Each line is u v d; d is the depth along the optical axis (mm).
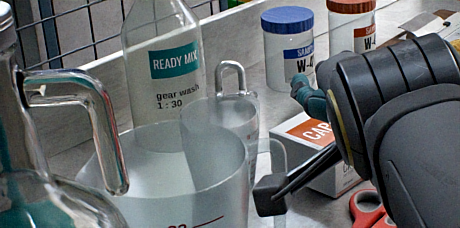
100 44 1956
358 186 809
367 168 361
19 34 886
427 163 283
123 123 982
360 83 355
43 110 889
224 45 1071
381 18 1267
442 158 280
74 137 932
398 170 298
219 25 1053
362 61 366
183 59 857
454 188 262
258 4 1096
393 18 1264
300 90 570
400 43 372
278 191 429
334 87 370
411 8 1304
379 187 331
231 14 1064
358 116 352
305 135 808
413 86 350
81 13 1889
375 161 324
